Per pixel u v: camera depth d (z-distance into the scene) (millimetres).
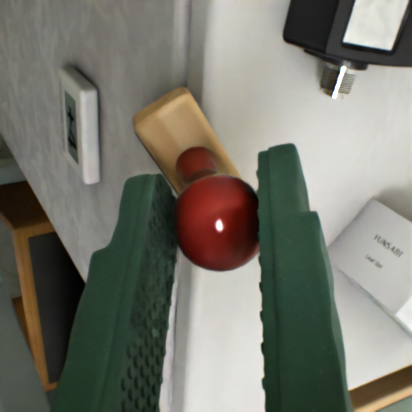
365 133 329
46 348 1017
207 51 261
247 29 261
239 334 358
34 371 535
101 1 367
